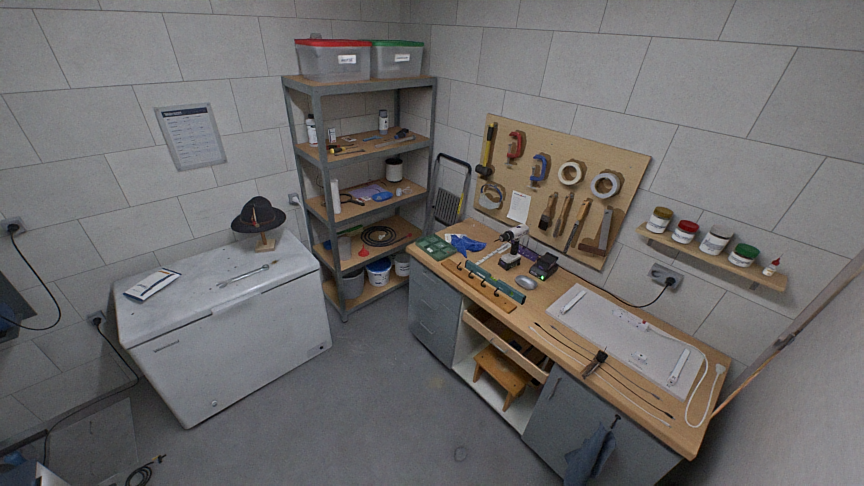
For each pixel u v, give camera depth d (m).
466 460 1.855
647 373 1.338
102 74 1.454
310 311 2.115
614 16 1.348
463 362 2.267
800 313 1.217
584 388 1.392
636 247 1.597
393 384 2.232
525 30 1.647
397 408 2.093
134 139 1.629
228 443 1.871
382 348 2.476
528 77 1.721
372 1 2.104
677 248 1.364
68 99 1.418
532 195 1.904
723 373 1.371
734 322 1.390
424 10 2.089
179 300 1.657
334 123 2.310
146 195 1.767
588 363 1.389
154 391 2.107
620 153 1.474
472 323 1.903
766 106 1.107
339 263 2.338
